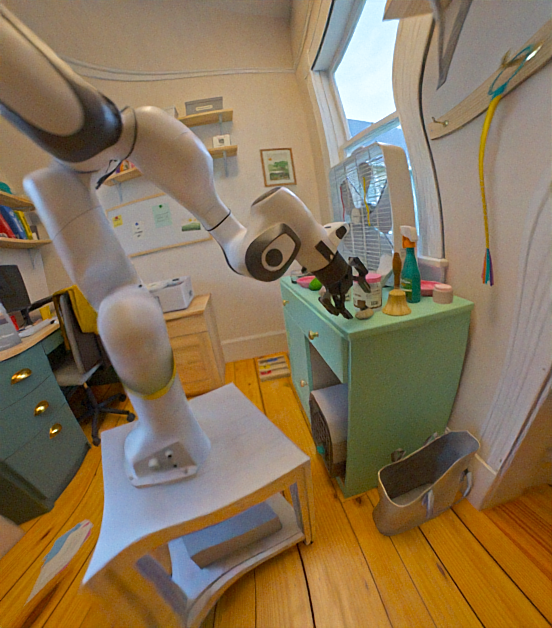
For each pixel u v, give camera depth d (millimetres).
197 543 476
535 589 488
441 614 452
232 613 475
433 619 448
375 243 948
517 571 501
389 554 534
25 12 1131
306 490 503
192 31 1213
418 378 668
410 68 547
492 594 475
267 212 419
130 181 1499
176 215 1648
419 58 520
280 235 418
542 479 619
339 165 996
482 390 624
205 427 593
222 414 638
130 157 305
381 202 839
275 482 430
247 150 1598
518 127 384
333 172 1112
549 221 354
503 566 503
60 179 253
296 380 1413
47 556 642
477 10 444
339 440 764
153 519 329
